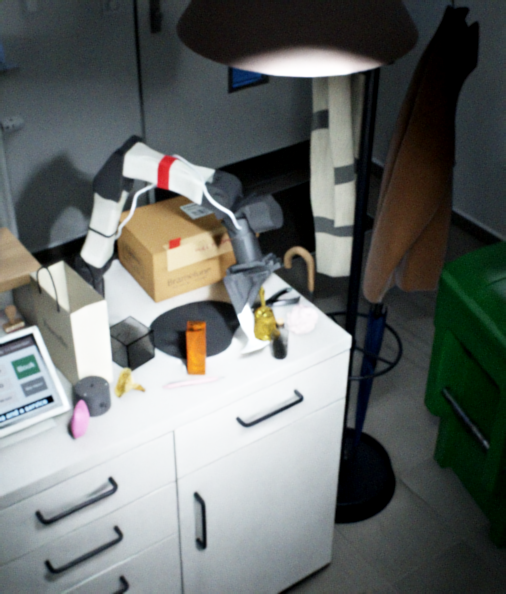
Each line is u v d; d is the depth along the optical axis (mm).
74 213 3991
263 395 2091
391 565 2776
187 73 4014
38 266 2049
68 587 2022
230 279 1940
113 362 2085
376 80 2231
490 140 3978
